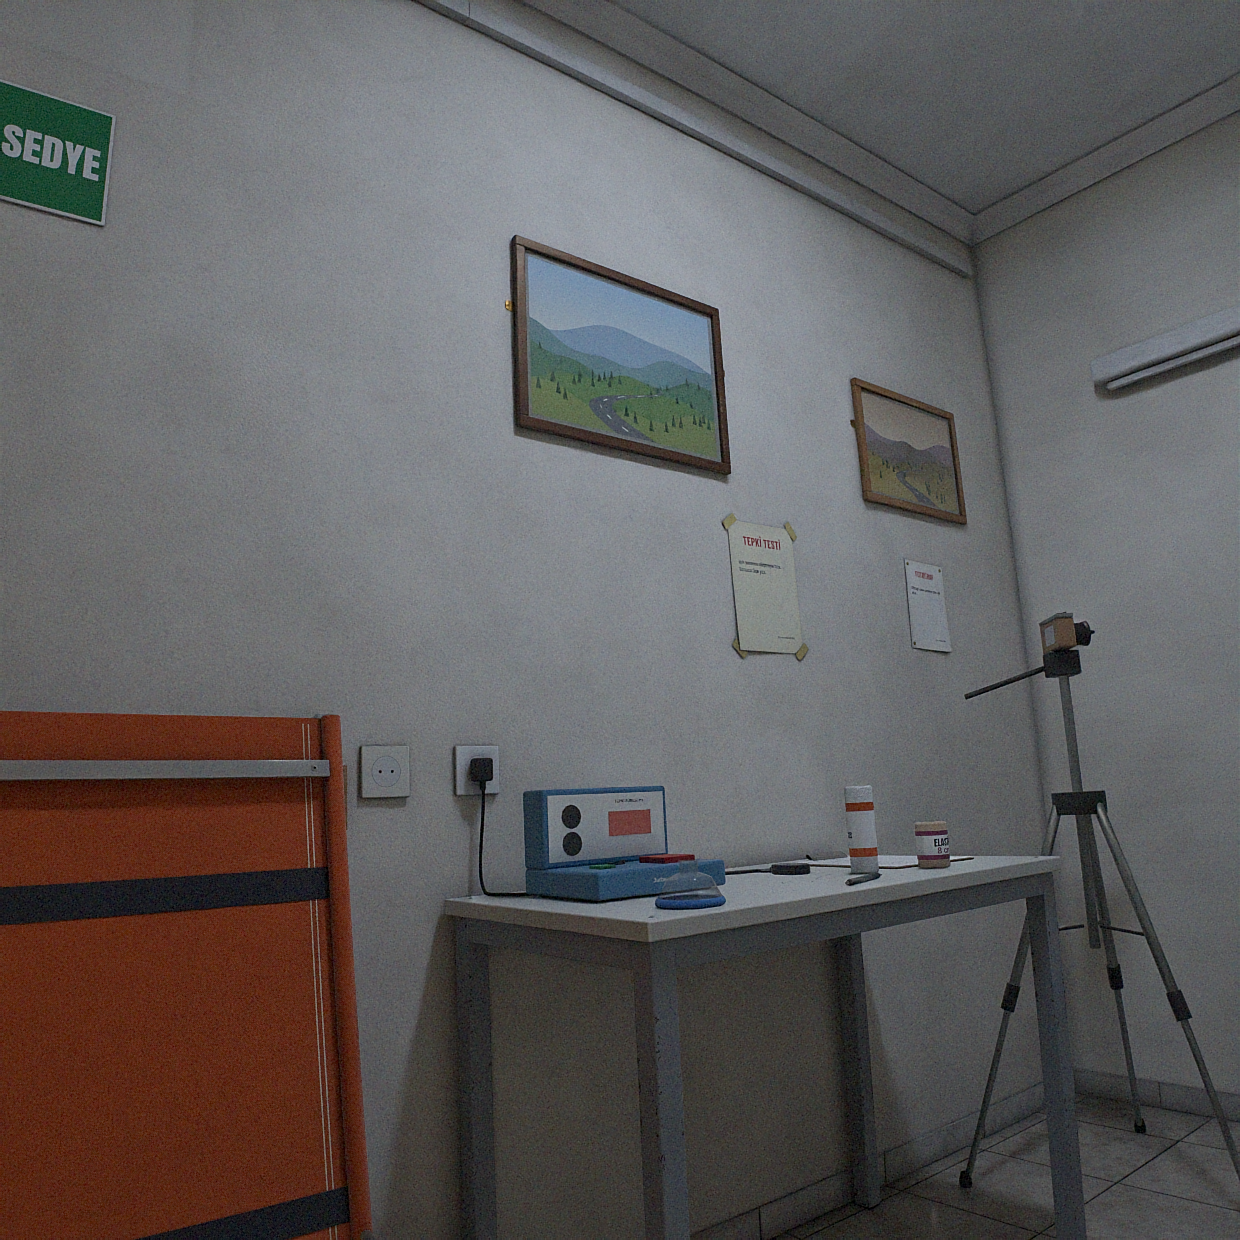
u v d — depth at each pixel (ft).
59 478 4.375
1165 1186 6.411
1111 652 8.709
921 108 8.337
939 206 9.711
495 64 6.501
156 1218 3.583
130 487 4.567
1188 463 8.281
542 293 6.355
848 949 6.798
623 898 4.772
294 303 5.269
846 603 7.766
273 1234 3.805
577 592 6.117
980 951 8.062
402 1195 4.737
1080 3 7.157
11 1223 3.301
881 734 7.743
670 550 6.677
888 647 8.006
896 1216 6.317
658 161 7.350
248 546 4.876
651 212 7.192
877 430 8.440
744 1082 6.229
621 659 6.238
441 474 5.658
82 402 4.495
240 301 5.076
